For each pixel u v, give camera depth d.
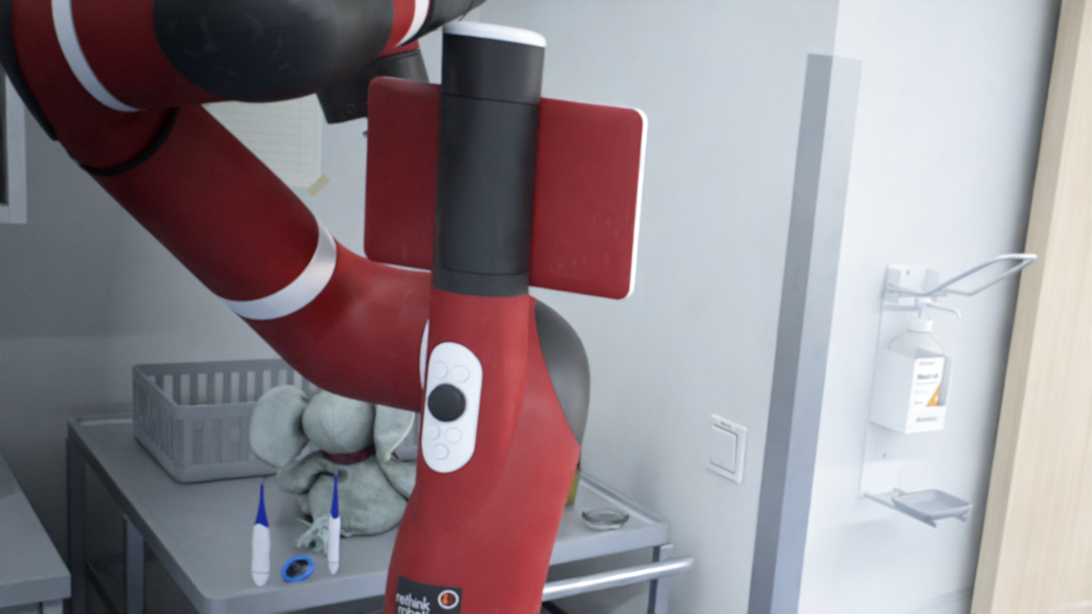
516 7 2.073
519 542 1.027
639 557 1.876
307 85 0.770
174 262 1.932
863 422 1.672
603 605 1.966
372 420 1.482
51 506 1.895
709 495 1.727
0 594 1.336
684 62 1.714
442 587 1.005
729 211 1.655
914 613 1.851
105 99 0.769
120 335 1.904
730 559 1.698
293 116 2.002
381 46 0.822
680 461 1.777
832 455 1.646
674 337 1.771
